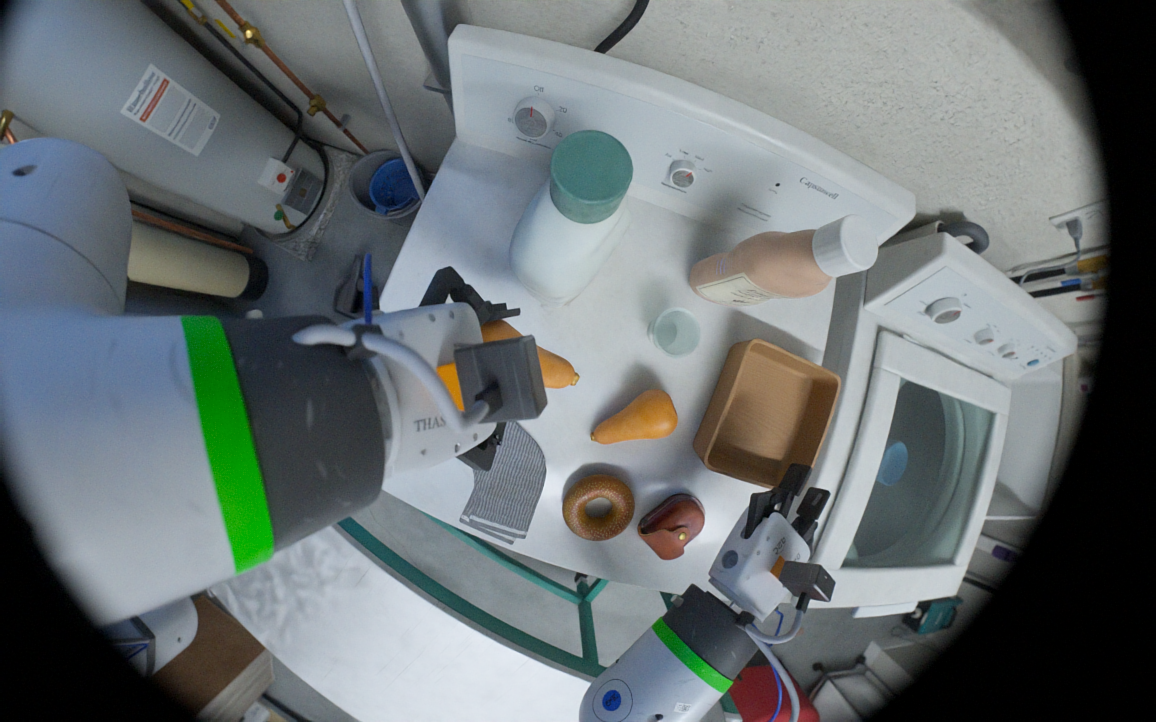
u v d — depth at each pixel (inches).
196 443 2.32
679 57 17.27
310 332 4.40
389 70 29.86
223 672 23.94
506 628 13.73
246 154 39.01
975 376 13.60
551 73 15.52
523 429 16.97
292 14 24.21
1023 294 9.81
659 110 14.84
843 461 14.67
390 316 6.89
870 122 13.89
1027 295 9.73
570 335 18.11
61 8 10.58
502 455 16.40
